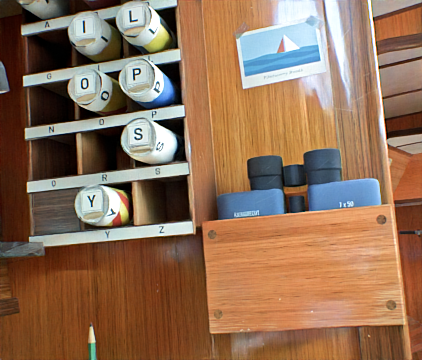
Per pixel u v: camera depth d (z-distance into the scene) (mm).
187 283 758
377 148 703
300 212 640
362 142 709
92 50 671
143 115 679
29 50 740
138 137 630
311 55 744
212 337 742
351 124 714
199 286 754
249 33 769
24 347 810
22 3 696
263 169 680
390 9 2188
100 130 738
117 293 783
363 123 711
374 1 2085
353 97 717
